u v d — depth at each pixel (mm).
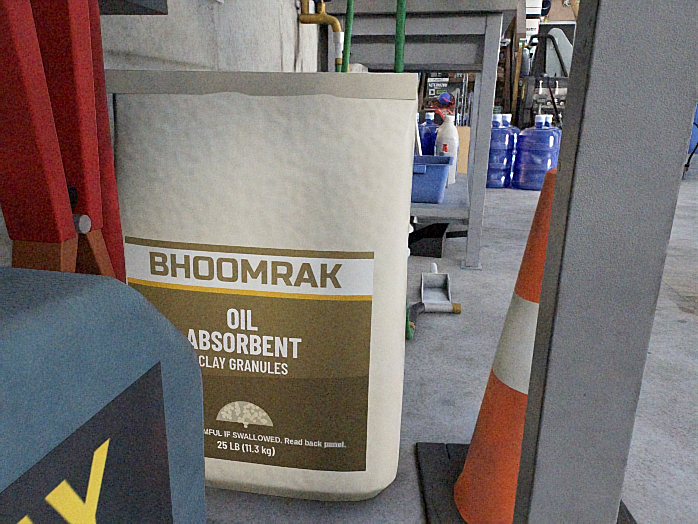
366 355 671
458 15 1655
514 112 5299
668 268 1900
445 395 1028
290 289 654
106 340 116
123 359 122
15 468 94
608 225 249
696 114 6967
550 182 599
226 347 685
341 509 733
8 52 168
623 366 265
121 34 766
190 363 155
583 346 267
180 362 149
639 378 265
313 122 645
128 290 126
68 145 200
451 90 7882
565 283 260
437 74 6048
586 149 242
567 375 272
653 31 225
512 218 2719
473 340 1275
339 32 1519
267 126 655
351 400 684
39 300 107
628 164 240
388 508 737
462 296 1572
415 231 2254
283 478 729
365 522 711
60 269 194
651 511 745
